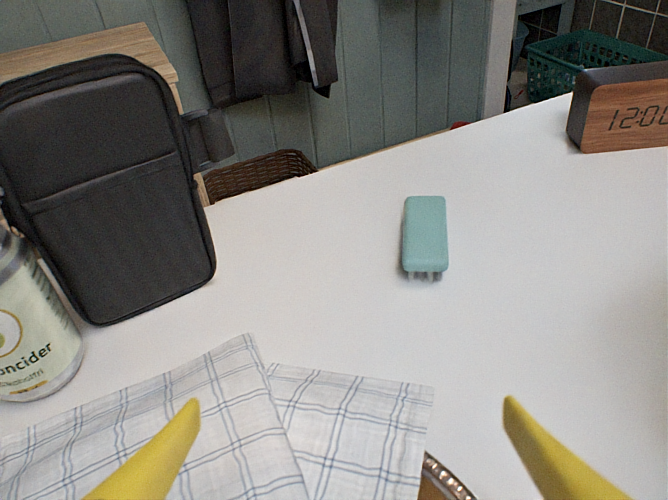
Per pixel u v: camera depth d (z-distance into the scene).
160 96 0.340
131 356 0.388
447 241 0.414
